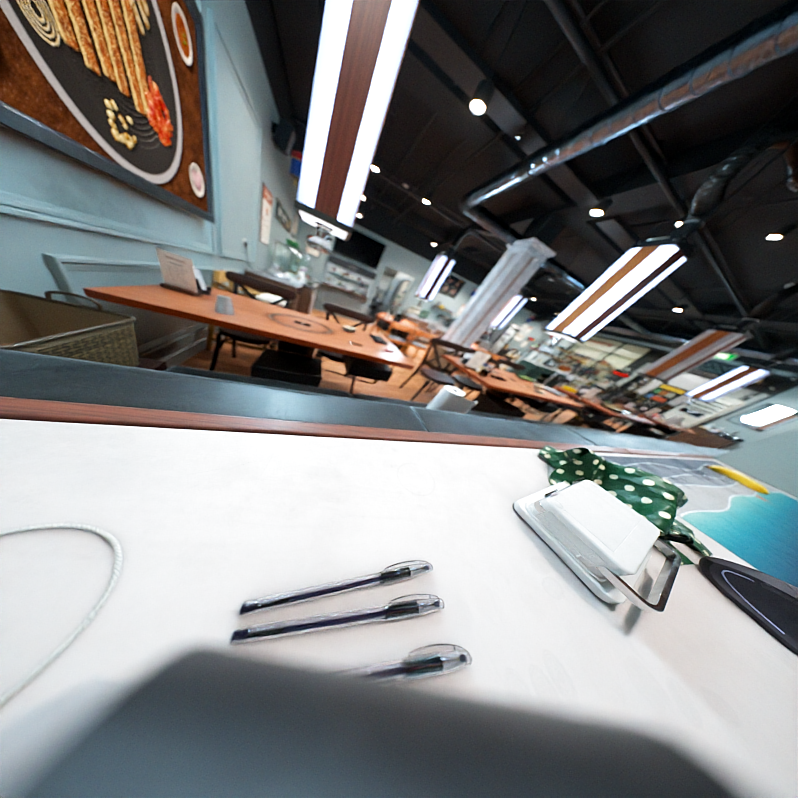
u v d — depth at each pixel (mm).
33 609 105
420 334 3573
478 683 133
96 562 125
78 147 618
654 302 4035
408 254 5445
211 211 1319
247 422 263
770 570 357
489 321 3501
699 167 1538
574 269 4266
